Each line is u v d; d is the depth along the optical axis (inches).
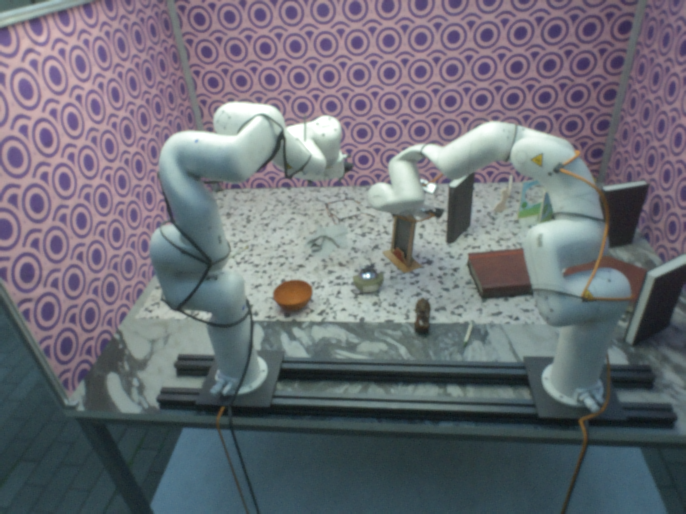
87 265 52.40
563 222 36.96
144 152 64.01
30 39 44.38
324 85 75.11
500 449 67.00
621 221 61.39
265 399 45.18
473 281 60.00
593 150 76.26
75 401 48.17
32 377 97.83
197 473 67.54
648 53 63.41
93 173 53.47
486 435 44.21
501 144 41.47
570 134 75.26
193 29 72.52
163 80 69.10
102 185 55.07
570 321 36.10
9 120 42.01
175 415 46.87
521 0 65.88
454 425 43.44
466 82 72.62
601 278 36.50
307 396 45.43
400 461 66.70
